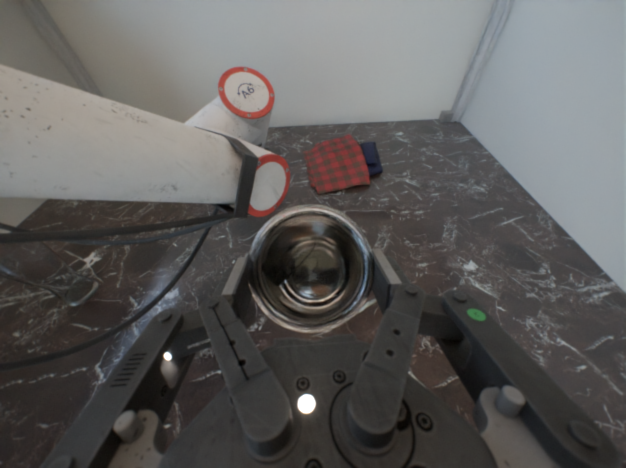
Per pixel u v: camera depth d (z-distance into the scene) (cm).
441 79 89.6
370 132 96.0
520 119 69.4
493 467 5.2
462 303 9.5
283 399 5.9
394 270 12.7
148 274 55.5
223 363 7.1
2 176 12.5
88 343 20.7
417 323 8.1
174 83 91.1
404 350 7.2
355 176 73.0
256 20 76.9
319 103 96.4
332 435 5.8
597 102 50.4
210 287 52.4
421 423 5.9
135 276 55.3
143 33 79.6
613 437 33.2
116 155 15.7
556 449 5.5
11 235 13.8
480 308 9.2
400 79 89.6
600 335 41.9
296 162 84.1
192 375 41.0
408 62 85.5
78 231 16.0
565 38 56.4
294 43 81.5
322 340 8.5
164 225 20.0
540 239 56.4
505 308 45.9
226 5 74.3
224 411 6.5
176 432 36.0
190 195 21.9
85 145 14.3
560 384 37.5
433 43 81.3
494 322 8.6
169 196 20.6
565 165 57.2
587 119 52.3
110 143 15.3
